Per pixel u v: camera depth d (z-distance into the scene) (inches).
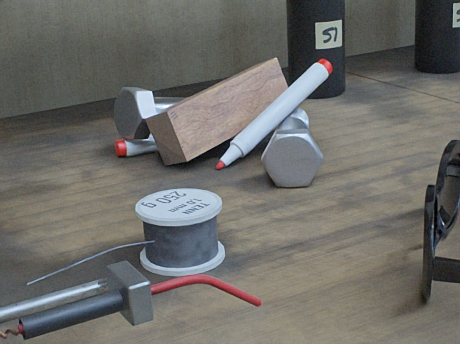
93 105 32.82
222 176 24.05
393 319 15.80
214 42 35.84
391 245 18.97
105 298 10.17
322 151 25.78
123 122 25.79
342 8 31.29
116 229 20.71
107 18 33.09
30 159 26.55
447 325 15.47
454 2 33.95
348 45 39.56
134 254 19.23
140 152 26.21
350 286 17.18
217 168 24.55
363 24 39.68
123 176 24.50
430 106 30.15
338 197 22.00
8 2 30.93
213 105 25.18
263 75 26.63
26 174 25.14
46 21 31.87
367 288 17.05
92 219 21.42
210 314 16.36
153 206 18.44
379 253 18.61
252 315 16.24
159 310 16.62
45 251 19.65
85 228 20.87
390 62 37.61
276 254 18.84
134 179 24.20
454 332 15.22
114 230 20.65
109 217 21.49
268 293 17.08
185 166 25.08
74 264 17.26
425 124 28.00
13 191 23.76
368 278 17.48
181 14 34.69
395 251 18.66
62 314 9.89
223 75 36.51
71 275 18.34
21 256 19.44
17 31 31.40
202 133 24.79
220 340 15.41
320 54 31.30
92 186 23.81
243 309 16.49
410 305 16.28
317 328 15.64
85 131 29.32
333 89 31.90
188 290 17.39
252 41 36.80
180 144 24.24
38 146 27.88
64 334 15.89
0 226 21.28
